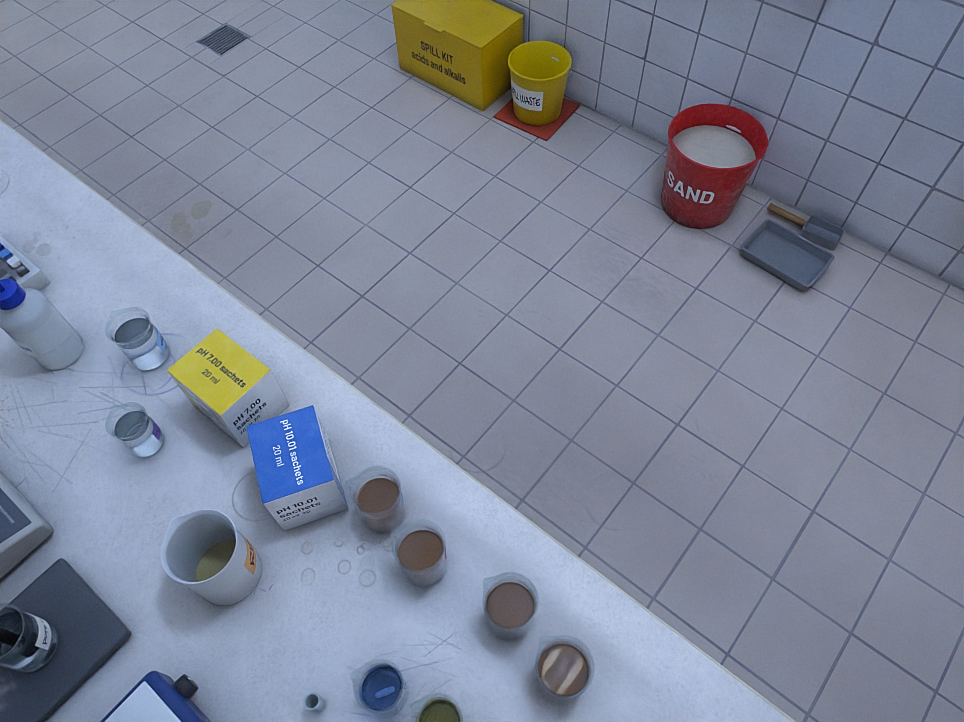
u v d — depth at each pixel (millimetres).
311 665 730
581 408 1894
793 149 2112
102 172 2418
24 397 908
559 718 699
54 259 1029
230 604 763
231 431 824
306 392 901
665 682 713
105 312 976
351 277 2149
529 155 2405
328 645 740
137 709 665
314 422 781
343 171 2389
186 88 2642
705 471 1791
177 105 2592
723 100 2152
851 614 1601
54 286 1002
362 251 2202
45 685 712
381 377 1961
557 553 784
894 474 1773
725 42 2021
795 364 1947
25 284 976
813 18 1821
